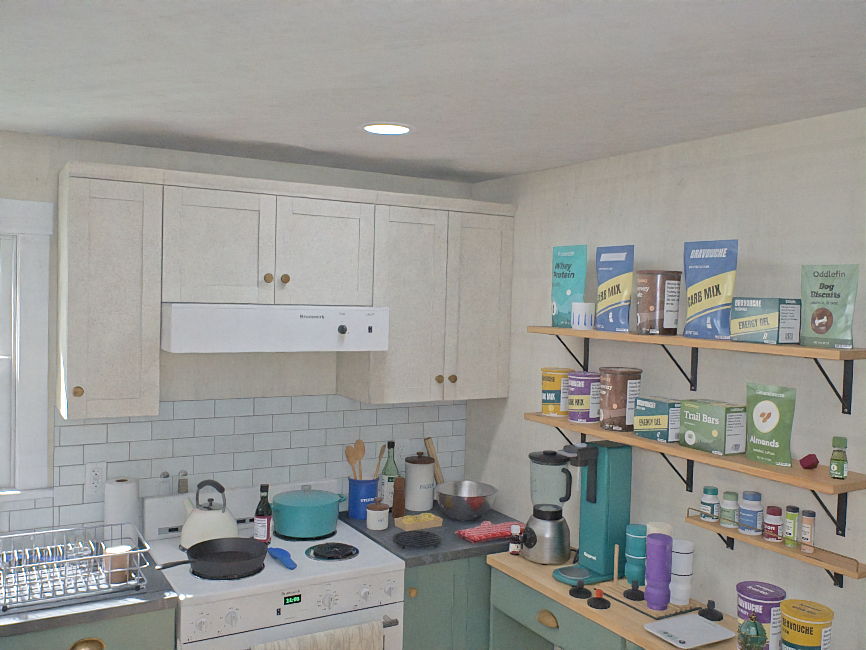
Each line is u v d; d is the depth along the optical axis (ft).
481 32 4.975
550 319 10.092
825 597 6.847
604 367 8.616
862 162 6.584
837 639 6.751
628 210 8.911
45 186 8.839
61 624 7.188
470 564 9.526
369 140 8.599
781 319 6.698
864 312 6.562
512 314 10.796
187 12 4.762
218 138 8.724
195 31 5.110
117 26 5.054
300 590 8.334
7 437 8.904
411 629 9.152
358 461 10.916
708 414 7.277
